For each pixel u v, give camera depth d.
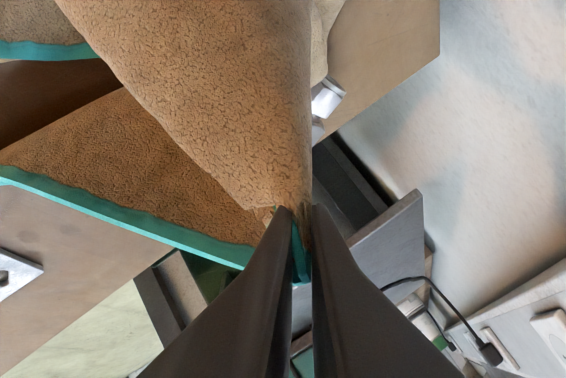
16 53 0.116
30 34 0.117
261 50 0.098
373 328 0.057
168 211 0.113
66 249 0.227
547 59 0.210
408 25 0.236
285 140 0.096
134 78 0.097
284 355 0.077
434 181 0.602
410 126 0.533
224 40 0.096
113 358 2.900
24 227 0.195
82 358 2.615
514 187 0.361
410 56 0.262
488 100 0.305
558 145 0.254
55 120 0.161
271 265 0.072
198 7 0.095
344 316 0.060
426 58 0.274
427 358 0.051
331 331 0.057
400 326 0.057
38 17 0.117
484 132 0.348
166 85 0.096
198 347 0.054
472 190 0.474
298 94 0.101
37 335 0.281
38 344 0.292
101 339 2.537
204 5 0.095
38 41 0.121
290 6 0.109
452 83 0.343
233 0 0.098
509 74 0.256
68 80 0.150
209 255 0.104
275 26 0.102
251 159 0.096
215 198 0.117
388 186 1.004
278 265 0.073
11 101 0.143
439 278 1.246
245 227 0.110
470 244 0.642
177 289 1.186
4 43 0.110
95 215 0.109
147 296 1.139
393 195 1.025
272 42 0.100
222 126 0.096
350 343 0.054
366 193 1.118
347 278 0.068
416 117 0.488
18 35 0.114
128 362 3.129
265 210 0.100
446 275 1.079
